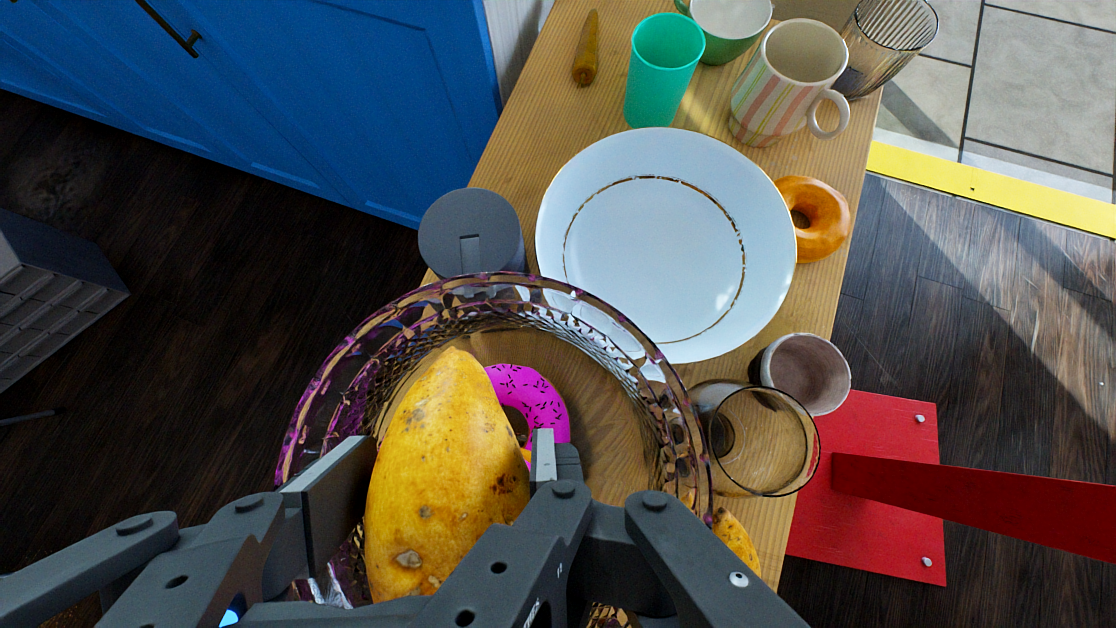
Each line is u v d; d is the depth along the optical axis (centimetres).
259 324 124.2
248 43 64.7
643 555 7.1
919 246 122.6
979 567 100.8
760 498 38.5
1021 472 105.9
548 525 7.4
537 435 12.0
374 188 104.3
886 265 121.5
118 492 113.2
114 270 130.4
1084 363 112.2
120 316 126.7
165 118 111.7
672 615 7.6
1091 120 131.4
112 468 114.9
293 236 131.5
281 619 5.7
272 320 124.4
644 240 44.6
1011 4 144.4
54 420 119.0
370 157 87.9
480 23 44.9
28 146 144.7
